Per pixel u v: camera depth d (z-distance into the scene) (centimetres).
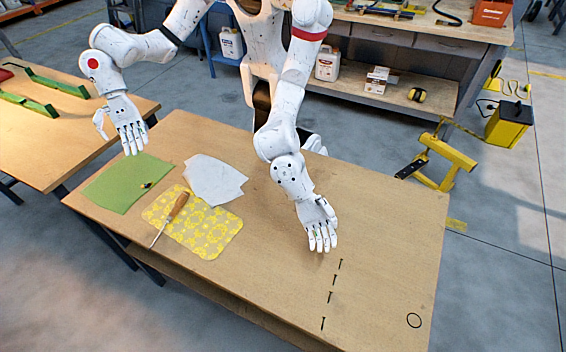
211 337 141.0
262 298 75.4
